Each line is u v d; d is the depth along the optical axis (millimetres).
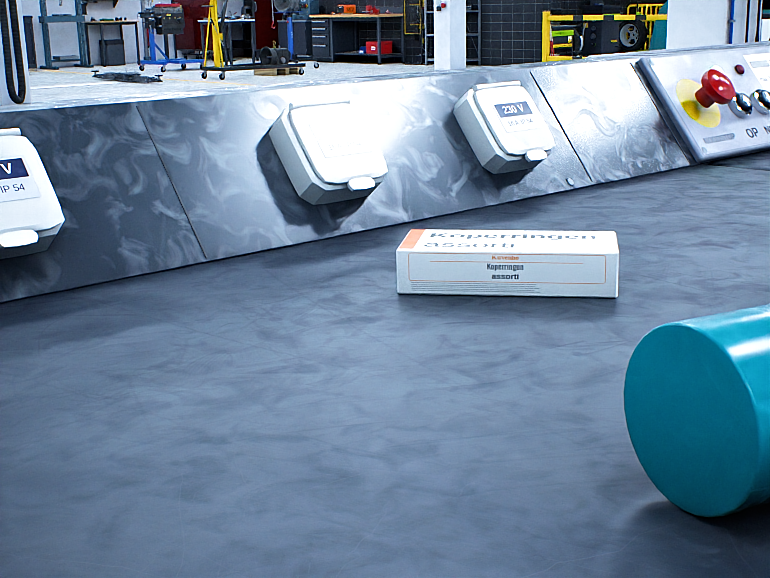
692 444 379
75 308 666
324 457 441
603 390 508
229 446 454
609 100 1131
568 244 675
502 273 667
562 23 22128
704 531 374
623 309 638
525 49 19268
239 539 375
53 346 593
